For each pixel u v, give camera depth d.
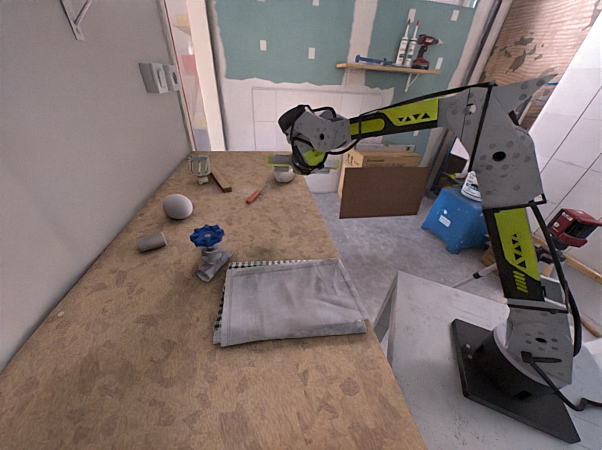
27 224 0.305
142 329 0.308
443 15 1.700
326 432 0.227
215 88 1.699
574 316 0.275
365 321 0.337
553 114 1.368
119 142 0.519
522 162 0.225
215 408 0.239
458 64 1.925
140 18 0.634
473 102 0.231
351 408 0.245
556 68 1.484
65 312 0.322
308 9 1.555
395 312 0.454
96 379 0.254
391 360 0.375
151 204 0.597
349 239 1.792
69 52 0.386
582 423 0.309
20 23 0.304
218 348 0.292
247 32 1.574
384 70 1.802
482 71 1.991
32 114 0.318
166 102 0.795
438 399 0.329
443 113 0.255
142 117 0.627
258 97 1.817
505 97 0.217
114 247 0.446
